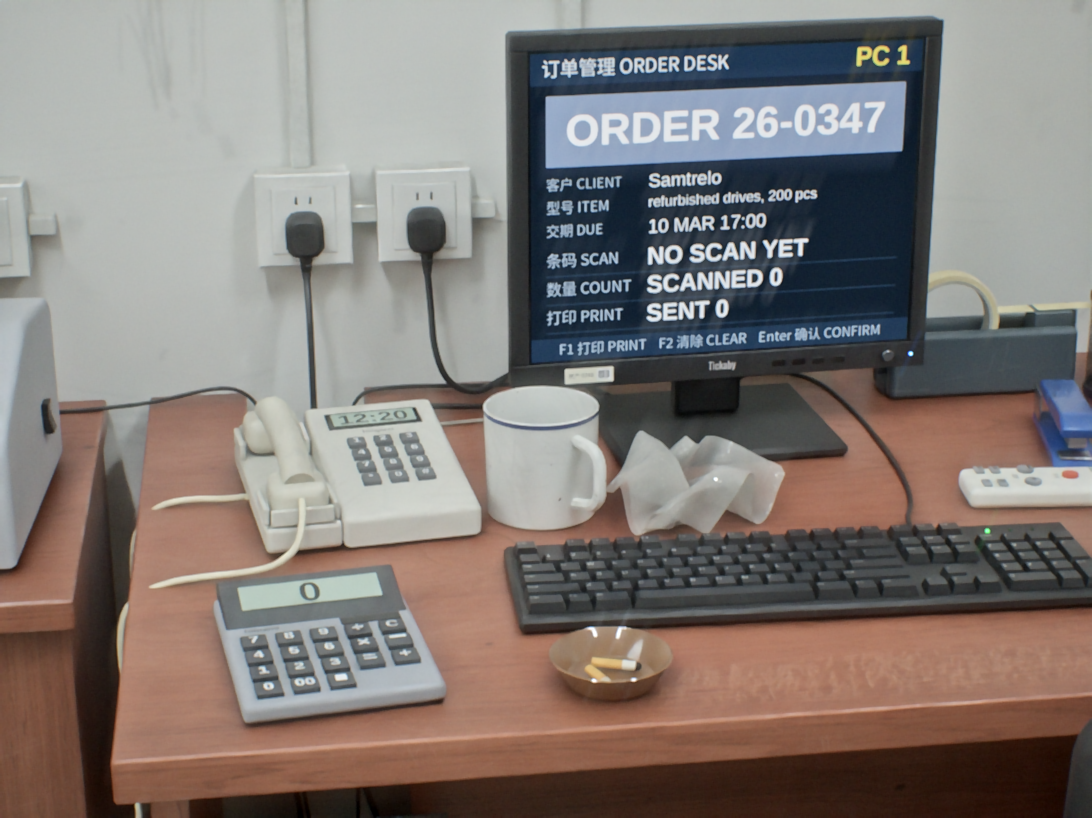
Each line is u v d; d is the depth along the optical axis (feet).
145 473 5.908
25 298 5.772
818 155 5.887
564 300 5.887
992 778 7.166
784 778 7.054
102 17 6.152
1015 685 4.681
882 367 6.568
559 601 4.945
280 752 4.423
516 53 5.626
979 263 6.783
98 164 6.292
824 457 6.003
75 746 5.334
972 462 5.962
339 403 6.645
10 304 5.680
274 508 5.327
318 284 6.507
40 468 5.609
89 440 6.156
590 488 5.548
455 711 4.578
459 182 6.344
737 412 6.243
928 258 6.047
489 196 6.479
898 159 5.936
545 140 5.725
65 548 5.417
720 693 4.651
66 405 6.442
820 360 6.086
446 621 5.001
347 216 6.332
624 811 7.012
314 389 6.341
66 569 5.293
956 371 6.448
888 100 5.874
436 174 6.326
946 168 6.661
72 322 6.441
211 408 6.411
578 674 4.726
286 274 6.483
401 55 6.308
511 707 4.594
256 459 5.769
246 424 5.779
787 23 5.767
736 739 4.561
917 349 6.135
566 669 4.732
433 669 4.651
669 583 5.037
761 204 5.903
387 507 5.415
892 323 6.099
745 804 7.067
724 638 4.909
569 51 5.659
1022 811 7.227
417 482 5.542
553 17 6.332
